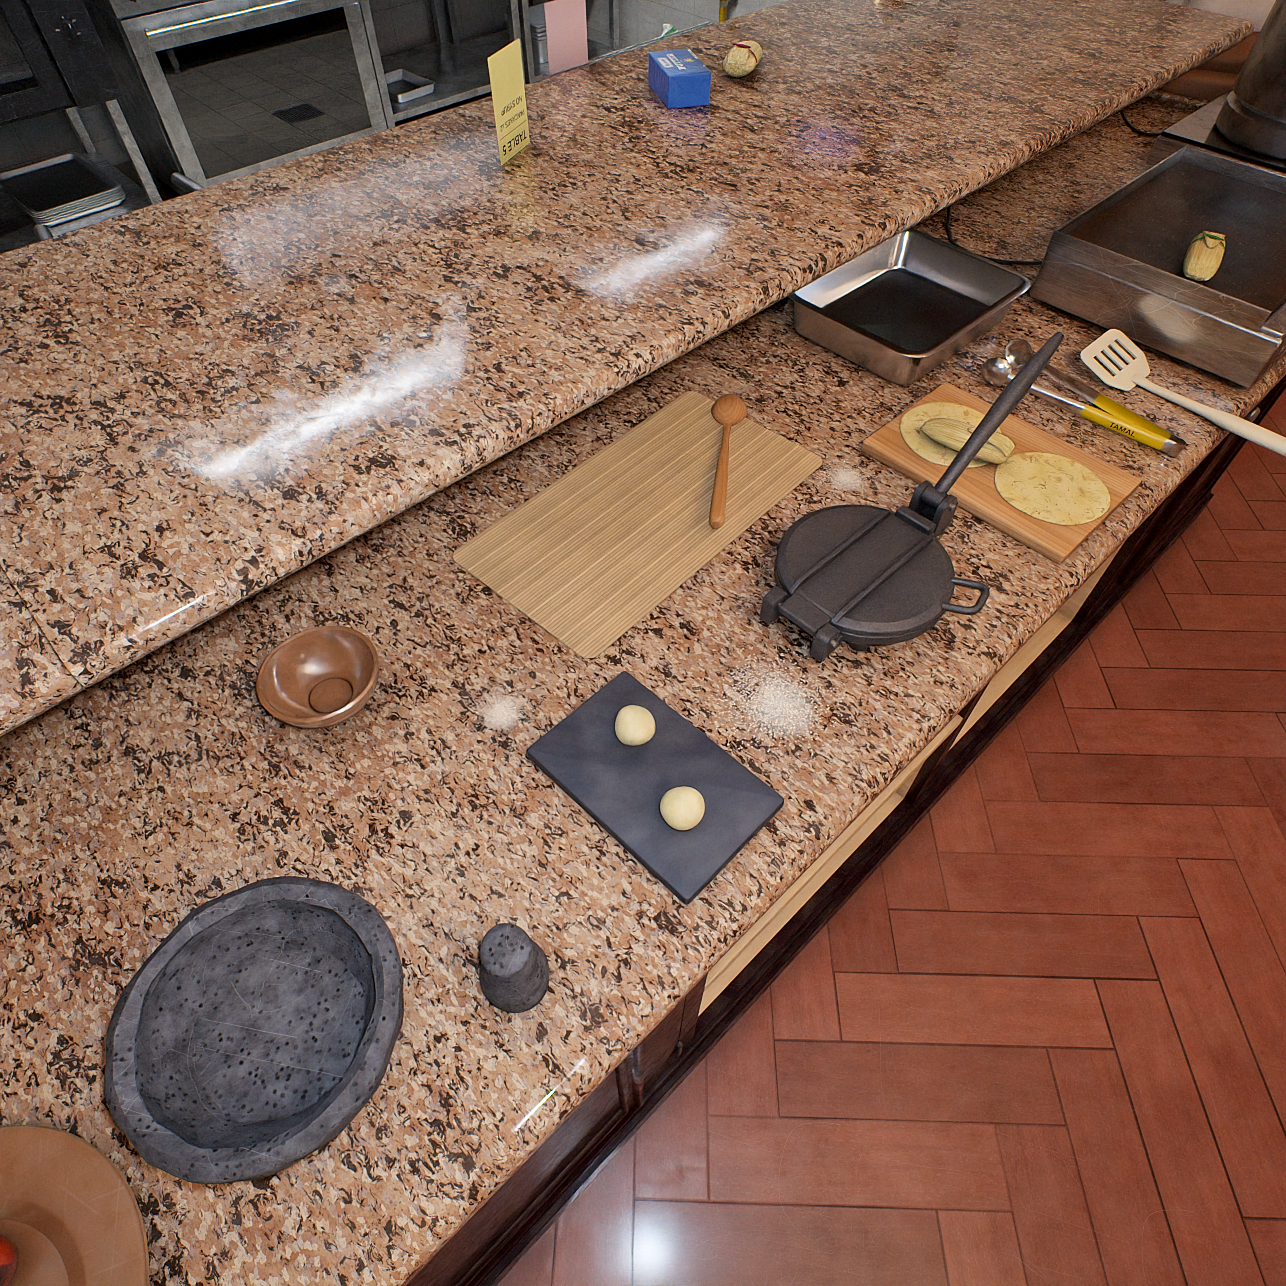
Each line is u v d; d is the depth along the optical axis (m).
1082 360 1.187
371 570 0.966
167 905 0.718
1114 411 1.139
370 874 0.735
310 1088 0.581
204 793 0.785
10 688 0.521
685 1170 1.355
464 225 0.906
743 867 0.739
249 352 0.753
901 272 1.387
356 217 0.918
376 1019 0.556
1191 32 1.309
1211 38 1.291
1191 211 1.326
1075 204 1.549
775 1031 1.486
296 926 0.634
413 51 4.038
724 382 1.197
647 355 0.756
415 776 0.797
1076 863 1.683
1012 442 1.037
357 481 0.643
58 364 0.742
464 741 0.821
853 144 1.040
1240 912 1.620
